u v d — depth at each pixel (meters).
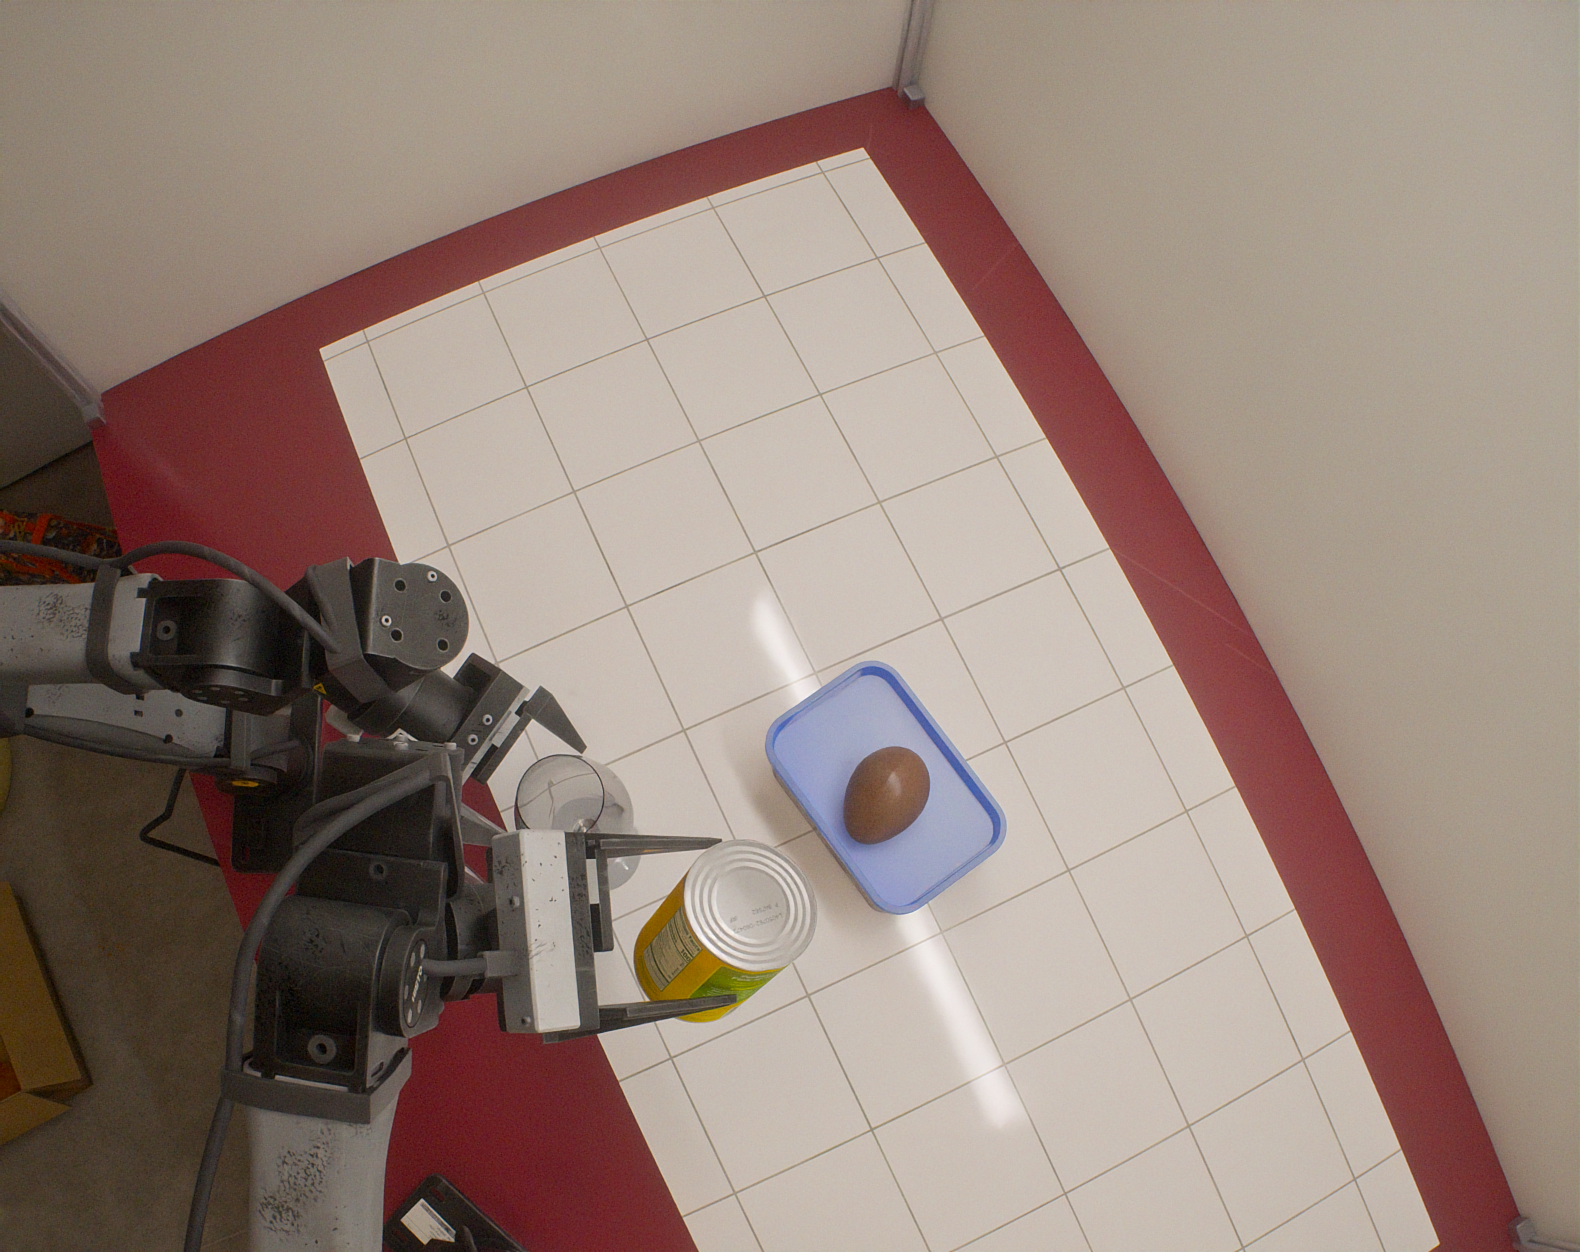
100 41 0.674
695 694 0.990
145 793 1.684
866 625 1.006
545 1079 0.929
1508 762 0.753
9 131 0.701
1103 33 0.796
